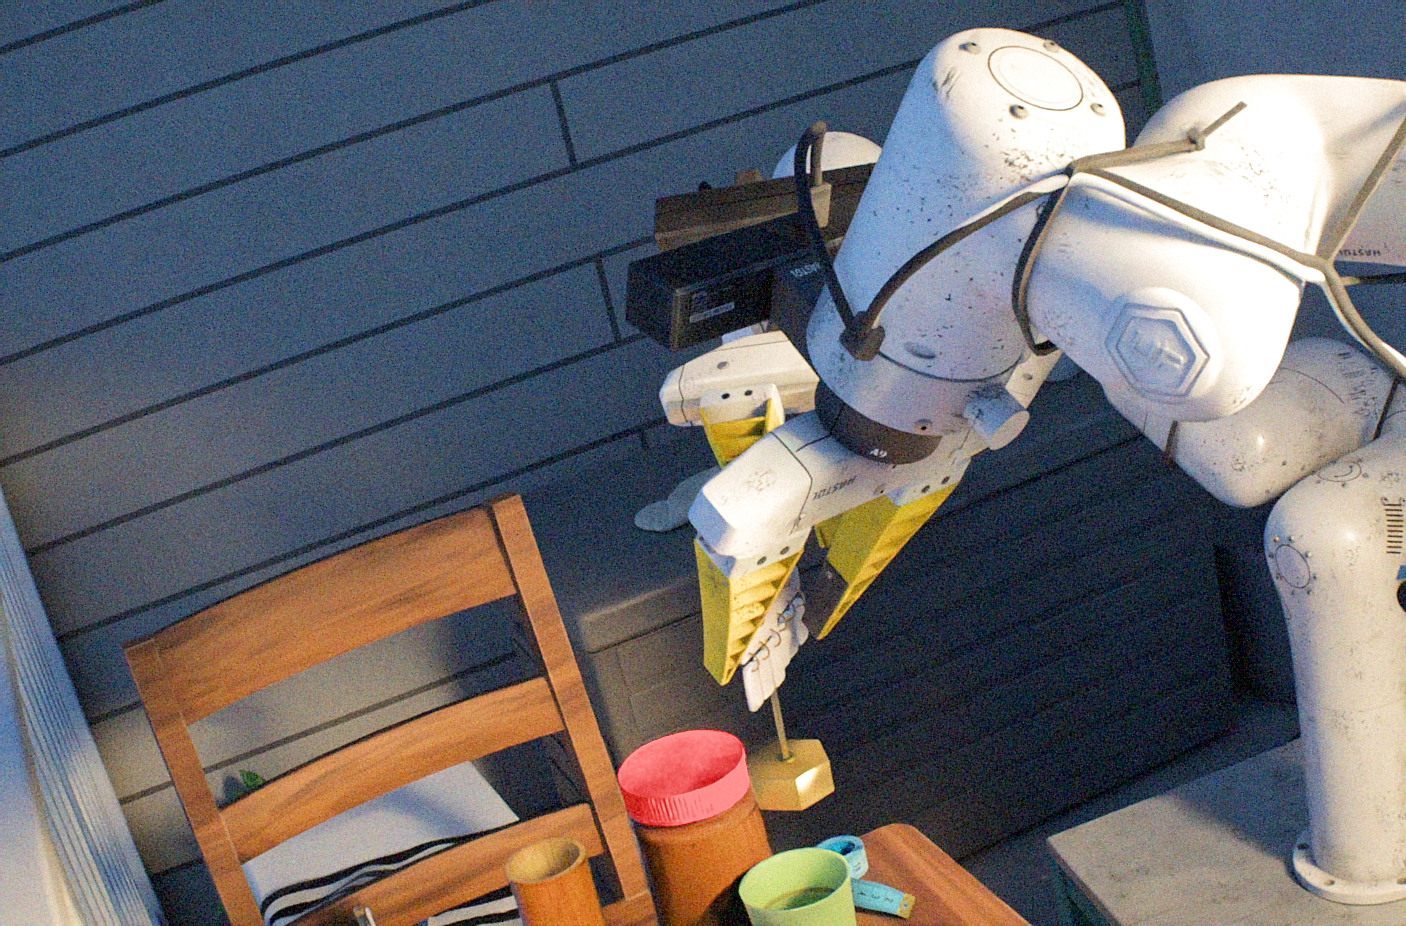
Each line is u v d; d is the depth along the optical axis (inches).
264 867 89.75
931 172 25.94
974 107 25.39
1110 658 104.14
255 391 106.76
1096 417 100.23
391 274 108.24
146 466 105.30
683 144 113.02
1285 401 54.50
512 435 113.05
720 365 39.92
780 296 30.50
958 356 27.54
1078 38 121.27
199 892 111.81
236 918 69.45
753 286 30.26
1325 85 27.25
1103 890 58.78
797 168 28.57
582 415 114.41
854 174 38.66
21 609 94.16
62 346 102.08
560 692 74.05
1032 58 26.33
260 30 102.42
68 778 83.76
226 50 101.97
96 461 104.16
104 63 99.61
